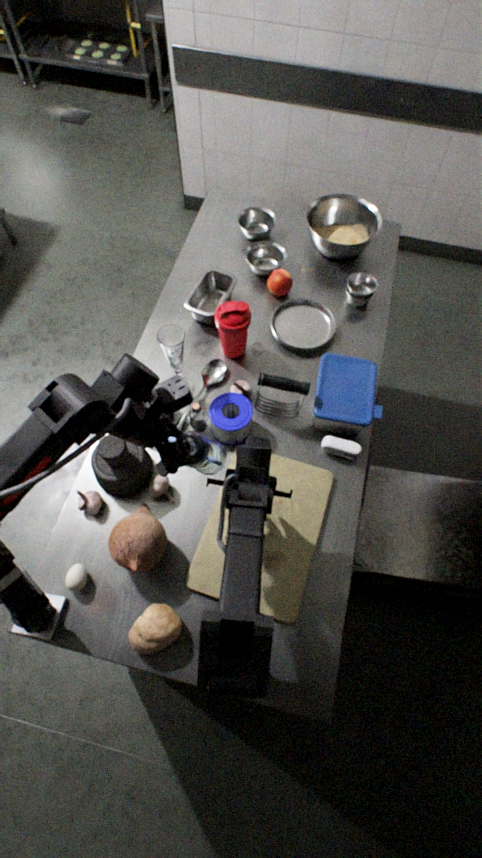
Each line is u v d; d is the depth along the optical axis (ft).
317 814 4.998
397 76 6.651
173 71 7.318
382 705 5.489
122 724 5.332
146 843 4.849
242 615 1.746
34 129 10.690
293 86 7.057
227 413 3.738
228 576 1.909
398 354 7.926
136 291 8.439
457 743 5.333
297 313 4.338
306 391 3.484
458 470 6.940
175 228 9.251
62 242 8.981
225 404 3.583
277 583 3.181
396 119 7.138
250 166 8.385
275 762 5.203
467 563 5.158
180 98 7.650
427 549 5.219
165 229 9.230
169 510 3.449
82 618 3.087
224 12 6.493
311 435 3.775
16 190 9.666
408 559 5.161
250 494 2.327
